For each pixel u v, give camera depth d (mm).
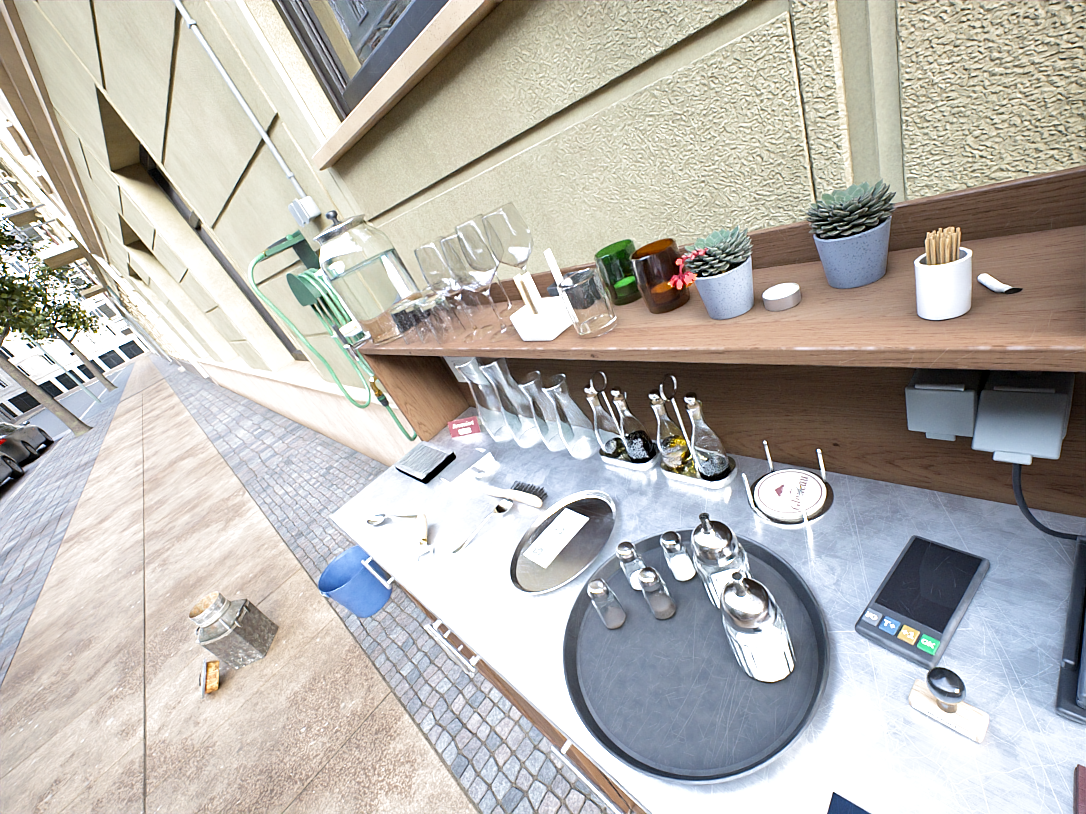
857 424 702
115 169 3854
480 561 973
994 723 468
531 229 1033
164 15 1548
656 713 594
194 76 1685
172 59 1727
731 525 786
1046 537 581
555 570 860
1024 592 545
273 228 2130
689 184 738
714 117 656
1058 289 375
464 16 774
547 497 1055
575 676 674
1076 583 509
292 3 1258
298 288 2045
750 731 538
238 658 2416
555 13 713
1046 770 430
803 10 533
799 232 590
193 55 1588
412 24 1033
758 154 649
